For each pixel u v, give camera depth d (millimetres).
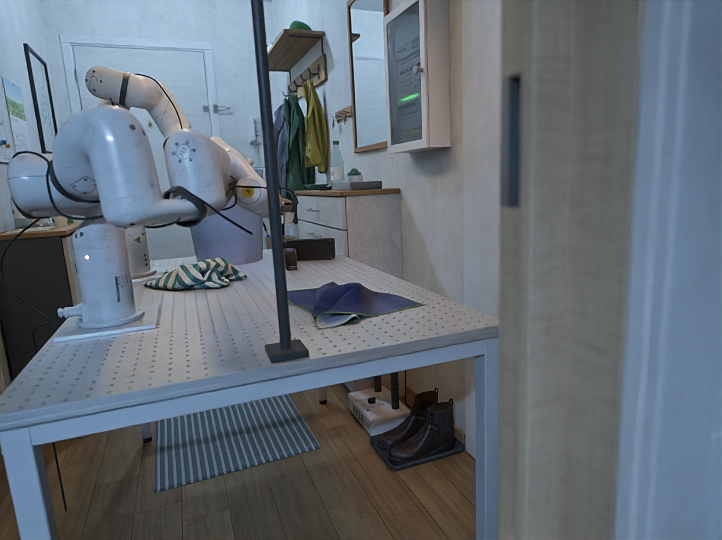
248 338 857
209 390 693
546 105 331
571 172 346
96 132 664
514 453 418
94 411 642
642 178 294
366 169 2384
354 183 2012
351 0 2269
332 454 1782
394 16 1716
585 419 361
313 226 2420
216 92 3813
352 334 851
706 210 292
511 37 361
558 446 389
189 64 3709
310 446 1836
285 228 4195
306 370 743
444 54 1580
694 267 296
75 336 897
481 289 1540
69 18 3382
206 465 1744
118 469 1753
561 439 388
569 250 357
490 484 933
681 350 305
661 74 276
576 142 339
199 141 765
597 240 332
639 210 299
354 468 1689
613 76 305
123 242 965
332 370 770
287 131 3470
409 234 2021
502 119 381
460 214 1640
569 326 365
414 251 1996
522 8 327
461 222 1640
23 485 634
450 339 830
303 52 3080
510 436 420
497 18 1319
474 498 1502
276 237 724
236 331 902
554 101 333
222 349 806
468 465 1674
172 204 722
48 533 655
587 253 341
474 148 1487
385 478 1624
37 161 782
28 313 1929
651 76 281
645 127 289
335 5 2524
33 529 648
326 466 1709
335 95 2686
